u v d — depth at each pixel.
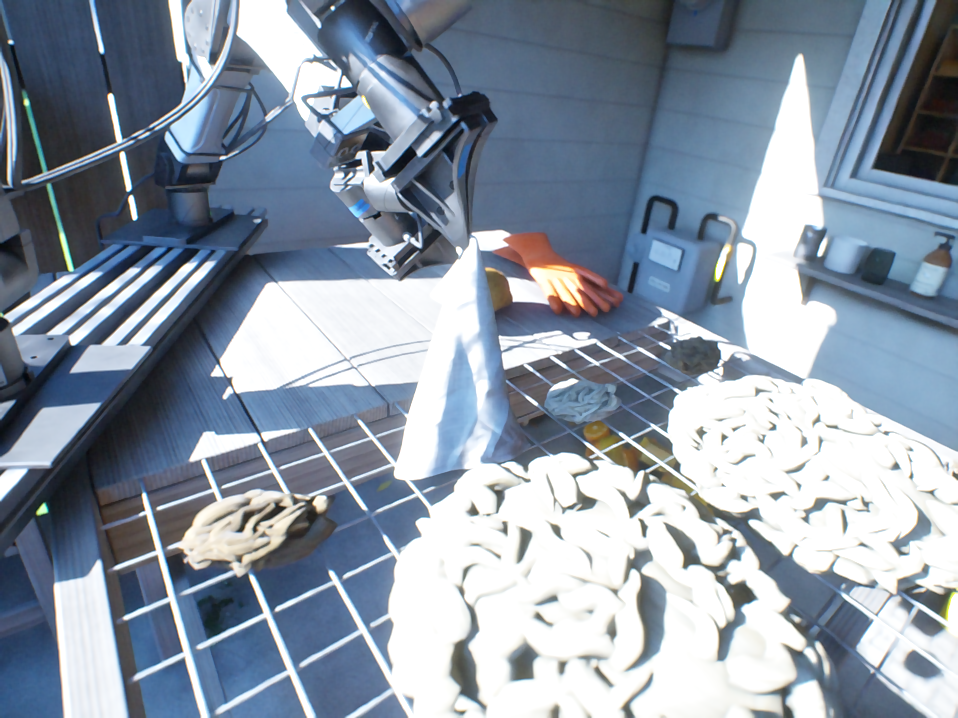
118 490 0.485
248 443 0.550
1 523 0.411
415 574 0.365
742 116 1.997
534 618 0.324
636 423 2.189
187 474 0.520
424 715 0.299
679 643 0.318
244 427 0.570
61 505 0.452
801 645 0.342
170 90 1.240
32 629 1.171
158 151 0.877
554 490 0.422
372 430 0.645
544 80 1.856
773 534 0.489
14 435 0.453
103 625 0.370
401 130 0.442
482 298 0.517
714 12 1.915
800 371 2.024
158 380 0.623
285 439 0.573
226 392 0.620
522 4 1.686
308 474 0.612
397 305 0.896
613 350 0.910
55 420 0.475
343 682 1.159
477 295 0.512
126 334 0.626
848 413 0.566
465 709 0.303
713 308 2.250
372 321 0.827
